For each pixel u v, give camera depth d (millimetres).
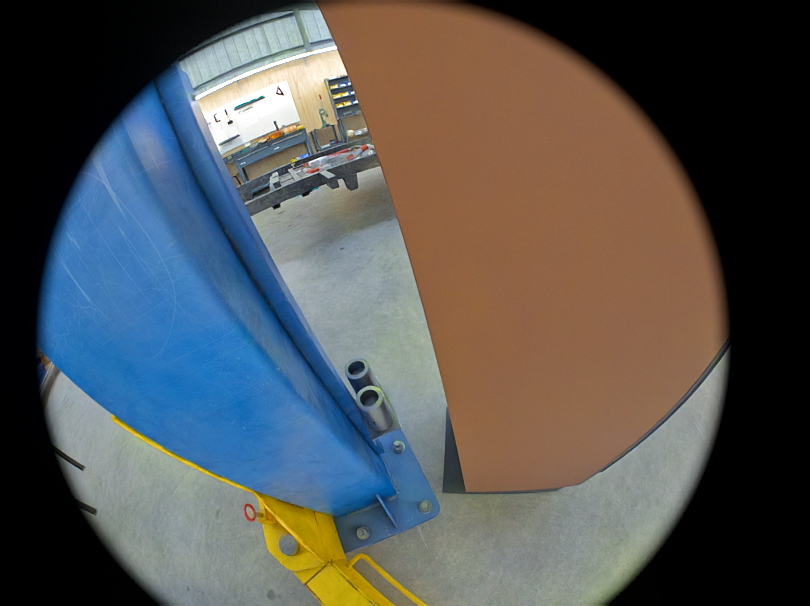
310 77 3590
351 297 1442
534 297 152
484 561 547
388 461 799
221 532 719
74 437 1228
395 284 1431
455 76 74
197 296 164
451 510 668
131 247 121
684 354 154
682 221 83
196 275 157
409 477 750
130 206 106
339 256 1801
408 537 642
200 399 224
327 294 1516
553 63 57
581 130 76
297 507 537
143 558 622
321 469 415
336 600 450
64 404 1630
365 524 678
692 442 501
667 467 505
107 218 101
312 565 506
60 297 105
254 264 271
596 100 62
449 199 117
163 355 179
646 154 69
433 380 982
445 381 238
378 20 57
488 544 576
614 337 161
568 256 125
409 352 1097
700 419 528
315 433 333
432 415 889
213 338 191
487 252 136
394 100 86
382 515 688
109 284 126
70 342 127
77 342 131
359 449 485
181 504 807
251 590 569
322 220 2412
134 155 92
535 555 515
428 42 64
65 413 1506
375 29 61
